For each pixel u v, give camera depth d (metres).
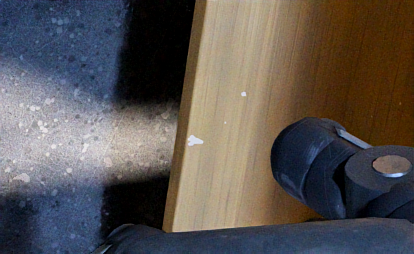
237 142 0.575
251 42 0.553
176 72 0.771
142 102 0.772
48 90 0.745
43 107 0.749
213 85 0.556
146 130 0.783
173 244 0.056
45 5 0.720
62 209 0.787
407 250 0.055
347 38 0.570
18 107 0.743
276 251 0.055
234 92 0.562
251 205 0.595
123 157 0.786
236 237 0.056
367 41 0.575
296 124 0.205
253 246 0.056
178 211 0.581
